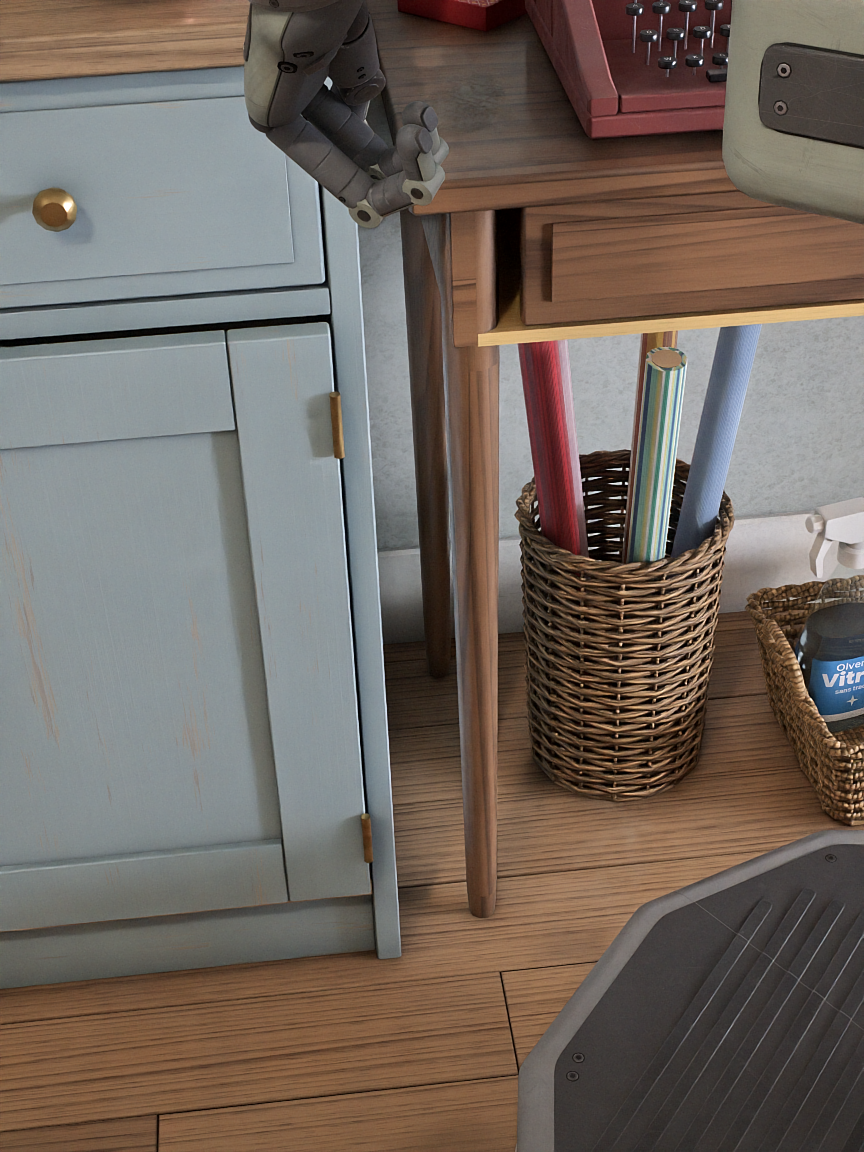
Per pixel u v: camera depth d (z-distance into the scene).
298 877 1.470
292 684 1.349
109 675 1.333
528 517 1.616
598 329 1.256
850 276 1.248
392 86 1.291
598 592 1.572
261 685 1.355
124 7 1.081
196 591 1.296
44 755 1.372
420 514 1.776
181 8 1.076
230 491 1.249
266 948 1.565
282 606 1.304
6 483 1.225
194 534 1.267
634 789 1.719
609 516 1.739
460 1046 1.493
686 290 1.240
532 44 1.356
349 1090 1.460
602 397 1.810
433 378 1.675
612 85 1.175
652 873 1.651
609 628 1.595
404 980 1.555
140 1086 1.470
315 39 0.690
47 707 1.344
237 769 1.402
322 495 1.251
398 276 1.704
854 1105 1.120
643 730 1.670
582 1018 1.185
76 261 1.144
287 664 1.337
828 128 0.503
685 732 1.702
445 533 1.789
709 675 1.723
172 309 1.177
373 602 1.339
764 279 1.242
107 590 1.287
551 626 1.631
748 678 1.881
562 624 1.616
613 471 1.710
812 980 1.205
